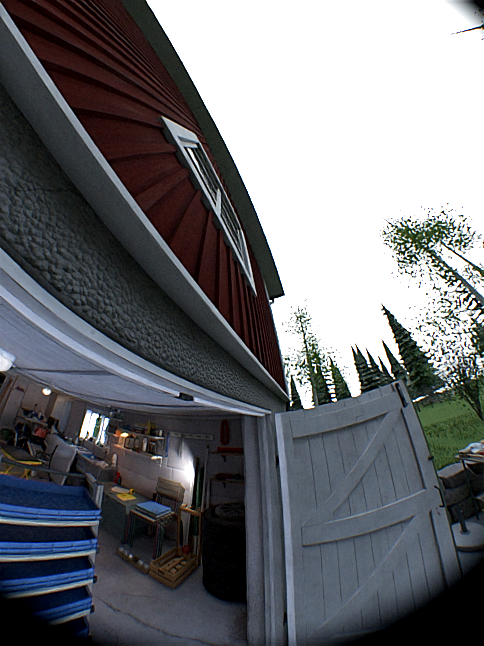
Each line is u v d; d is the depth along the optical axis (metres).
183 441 1.894
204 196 1.033
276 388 1.320
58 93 0.130
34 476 1.132
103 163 0.237
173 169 0.728
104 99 0.310
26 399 3.213
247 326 1.118
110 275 0.302
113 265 0.316
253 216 3.720
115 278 0.312
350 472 0.591
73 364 0.675
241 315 1.001
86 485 1.628
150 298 0.400
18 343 0.603
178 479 1.534
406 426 0.622
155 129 0.650
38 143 0.162
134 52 0.617
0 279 0.128
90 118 0.259
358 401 0.907
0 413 2.098
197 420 2.108
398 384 0.821
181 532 0.902
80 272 0.239
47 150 0.182
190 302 0.491
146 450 1.974
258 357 1.095
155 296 0.421
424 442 0.476
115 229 0.324
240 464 1.486
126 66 0.451
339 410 0.906
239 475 1.337
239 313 1.018
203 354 0.544
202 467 1.568
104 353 0.255
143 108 0.573
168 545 0.778
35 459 1.055
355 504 0.436
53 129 0.161
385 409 0.766
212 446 1.766
